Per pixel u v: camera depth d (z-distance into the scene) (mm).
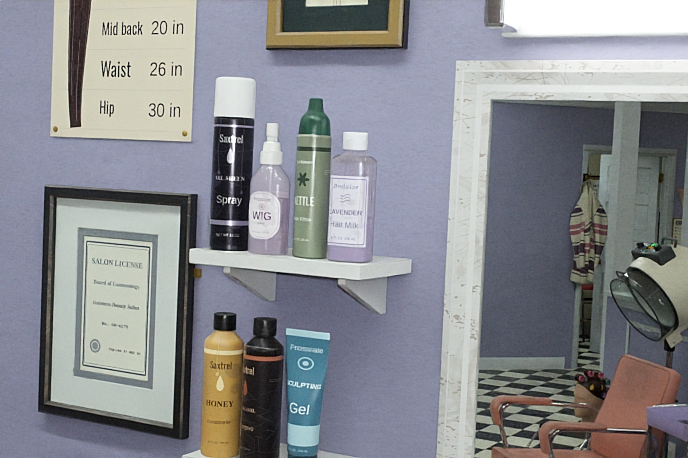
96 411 1840
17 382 1948
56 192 1863
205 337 1751
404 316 1583
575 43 1452
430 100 1553
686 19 1327
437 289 1557
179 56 1756
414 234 1571
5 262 1953
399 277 1585
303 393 1513
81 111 1856
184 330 1746
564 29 1436
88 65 1845
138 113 1798
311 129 1488
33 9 1904
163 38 1769
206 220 1743
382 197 1594
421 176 1563
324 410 1651
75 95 1861
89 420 1844
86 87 1849
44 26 1893
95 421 1837
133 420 1800
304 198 1494
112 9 1817
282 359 1557
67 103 1870
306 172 1491
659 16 1333
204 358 1589
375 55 1592
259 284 1645
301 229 1497
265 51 1681
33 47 1906
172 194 1748
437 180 1552
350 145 1465
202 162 1744
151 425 1781
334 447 1645
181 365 1749
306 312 1661
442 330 1555
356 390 1624
